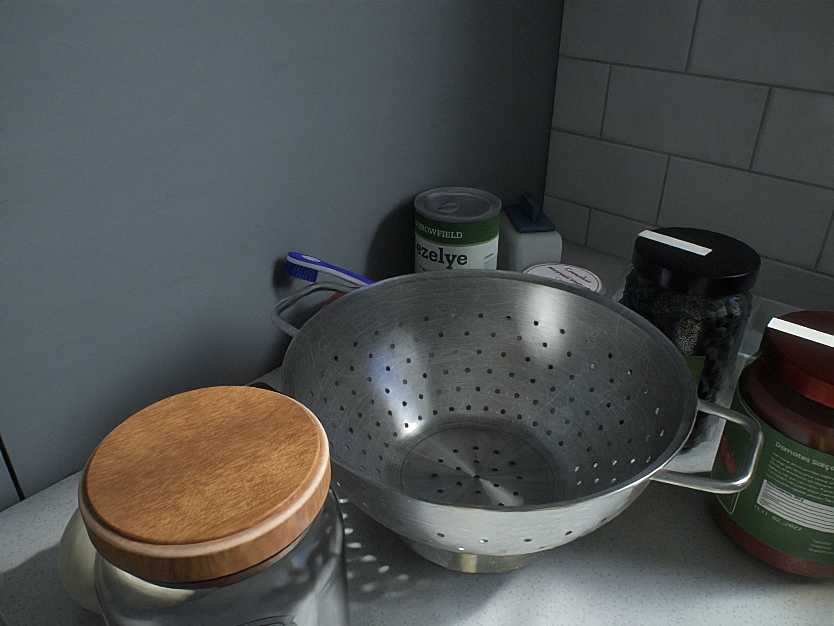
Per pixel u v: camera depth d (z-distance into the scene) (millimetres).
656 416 376
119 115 380
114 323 421
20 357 384
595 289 507
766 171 596
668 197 666
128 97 380
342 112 501
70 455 429
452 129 604
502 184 695
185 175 423
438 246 547
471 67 595
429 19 536
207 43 404
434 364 464
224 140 435
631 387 407
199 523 201
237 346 502
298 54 455
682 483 294
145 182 405
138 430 238
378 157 546
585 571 372
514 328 465
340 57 483
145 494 211
